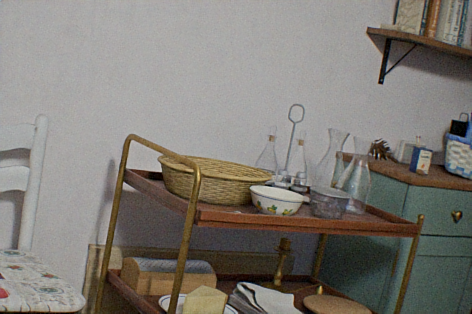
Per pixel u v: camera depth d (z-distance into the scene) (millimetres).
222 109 2380
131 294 2028
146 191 2022
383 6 2564
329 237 2570
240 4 2336
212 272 2170
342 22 2505
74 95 2177
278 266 2321
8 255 1979
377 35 2576
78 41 2150
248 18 2357
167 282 2108
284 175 2191
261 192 2015
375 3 2547
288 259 2553
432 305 2423
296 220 1902
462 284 2468
